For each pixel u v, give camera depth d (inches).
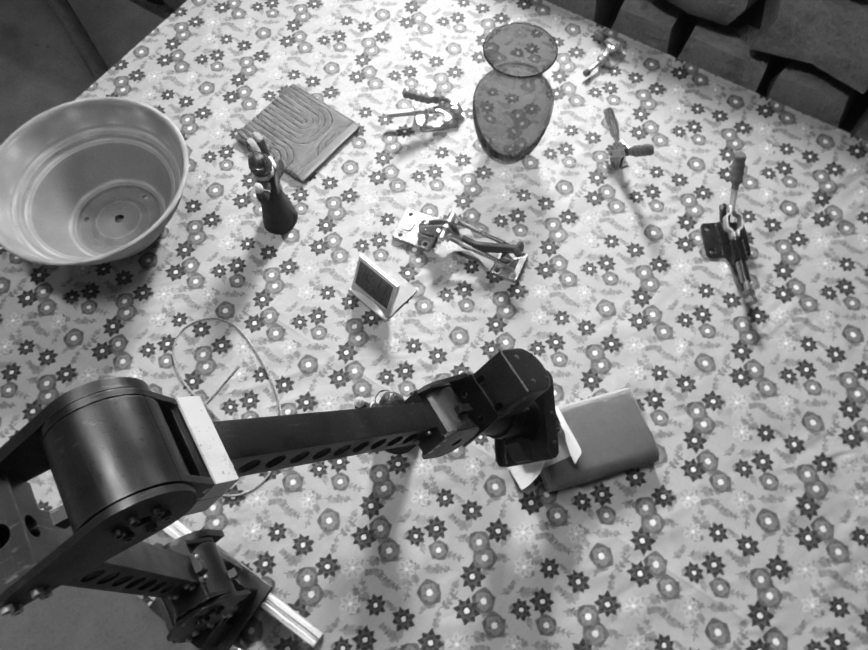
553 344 41.14
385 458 38.43
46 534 16.86
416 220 44.55
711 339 41.10
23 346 41.70
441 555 36.21
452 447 29.29
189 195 46.15
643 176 46.15
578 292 42.58
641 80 49.68
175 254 44.24
